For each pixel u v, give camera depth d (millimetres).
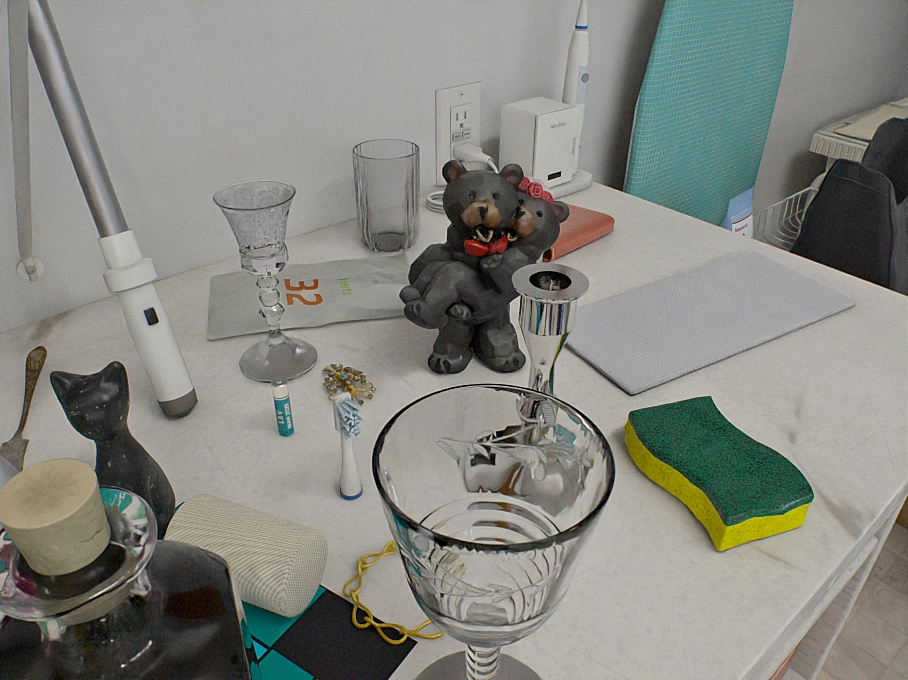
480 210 482
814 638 851
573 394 543
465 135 870
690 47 962
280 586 352
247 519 374
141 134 625
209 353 586
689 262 730
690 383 556
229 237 726
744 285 675
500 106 899
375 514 440
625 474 471
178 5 600
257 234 496
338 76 731
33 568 162
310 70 708
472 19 813
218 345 596
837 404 534
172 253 692
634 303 645
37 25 422
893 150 1138
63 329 616
